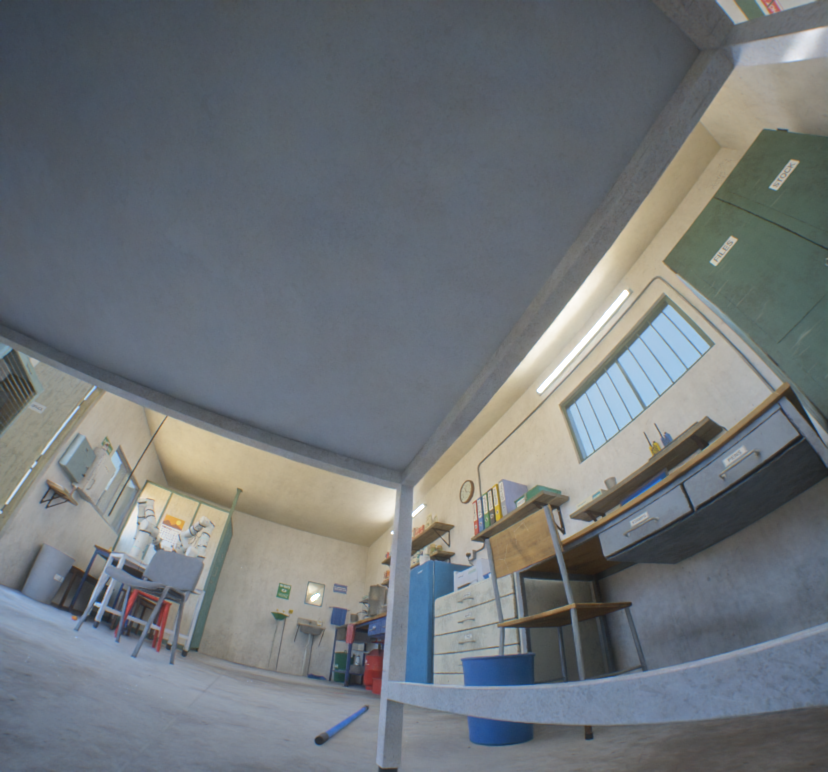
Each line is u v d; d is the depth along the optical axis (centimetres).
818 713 27.1
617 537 103.1
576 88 34.4
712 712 12.6
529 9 27.5
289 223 51.9
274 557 518.2
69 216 46.1
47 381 227.8
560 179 44.6
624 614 136.1
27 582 155.9
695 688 14.6
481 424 345.2
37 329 66.7
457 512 351.4
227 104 37.1
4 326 65.2
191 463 440.2
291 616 461.9
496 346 68.5
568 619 112.7
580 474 210.1
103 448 272.1
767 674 11.0
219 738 48.6
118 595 289.4
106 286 58.8
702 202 156.7
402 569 80.7
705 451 80.6
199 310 64.2
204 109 37.1
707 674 14.4
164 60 30.5
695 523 85.7
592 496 177.3
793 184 72.4
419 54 33.4
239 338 69.4
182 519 405.2
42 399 215.3
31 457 182.2
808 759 18.0
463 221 51.2
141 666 102.3
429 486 435.1
